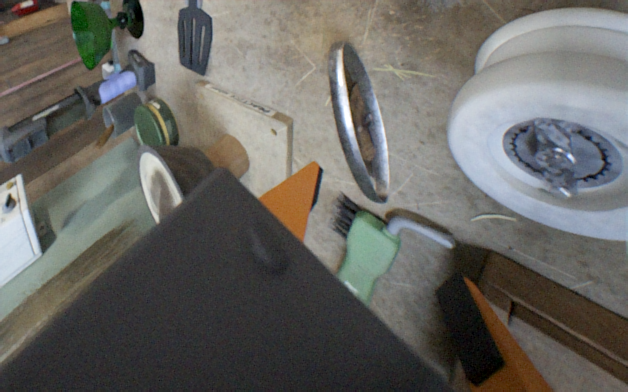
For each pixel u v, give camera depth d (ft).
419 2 0.620
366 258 0.817
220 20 1.177
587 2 0.446
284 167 1.012
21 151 1.391
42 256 1.688
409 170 0.718
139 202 1.874
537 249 0.560
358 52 0.751
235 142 1.184
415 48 0.646
